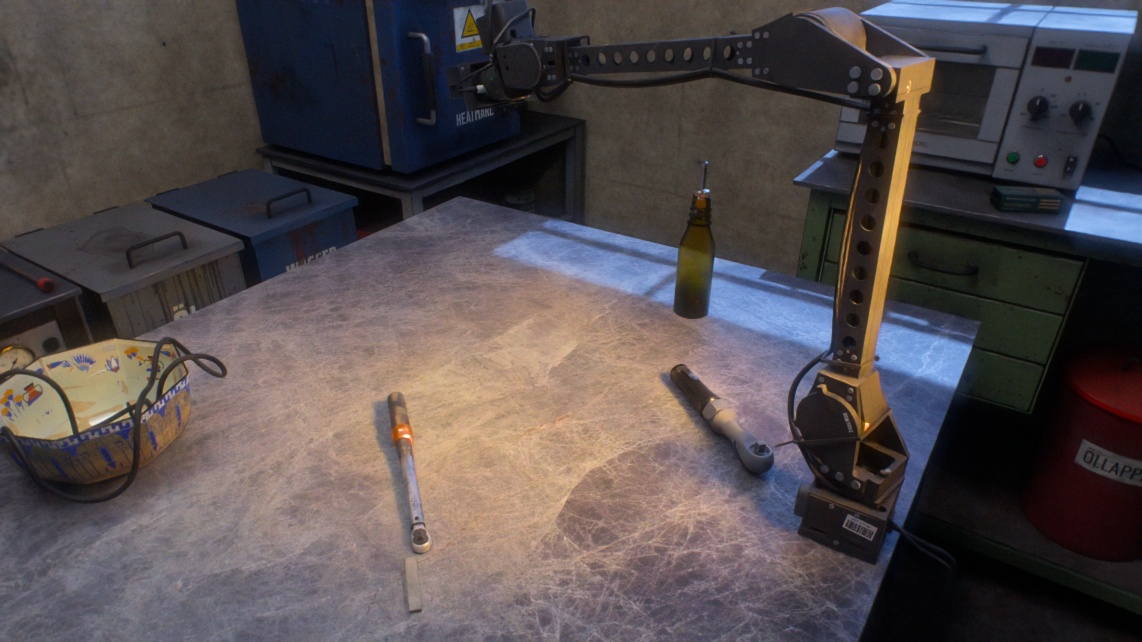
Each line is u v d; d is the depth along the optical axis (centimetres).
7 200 175.3
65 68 177.4
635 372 121.5
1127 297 184.2
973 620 169.9
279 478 99.7
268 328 134.7
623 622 79.5
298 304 142.7
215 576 85.2
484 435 107.4
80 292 133.1
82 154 185.8
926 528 176.7
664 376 120.4
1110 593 158.2
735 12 209.3
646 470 100.6
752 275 152.5
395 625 79.3
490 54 103.5
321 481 99.1
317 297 145.1
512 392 116.8
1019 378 150.7
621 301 143.0
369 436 107.4
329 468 101.4
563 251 163.4
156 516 93.6
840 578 84.5
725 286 148.2
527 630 78.7
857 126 162.8
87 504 95.6
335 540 89.9
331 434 107.8
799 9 199.6
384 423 110.0
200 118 207.9
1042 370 147.7
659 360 124.6
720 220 238.5
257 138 224.1
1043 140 144.6
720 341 129.8
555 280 151.0
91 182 189.3
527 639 77.7
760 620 79.6
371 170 200.5
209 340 131.1
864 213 75.0
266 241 175.3
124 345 108.5
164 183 204.8
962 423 206.2
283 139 214.2
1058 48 137.3
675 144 236.5
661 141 238.8
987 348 151.9
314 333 133.1
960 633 166.9
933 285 153.6
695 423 109.6
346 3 178.6
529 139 228.2
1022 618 170.3
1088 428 153.4
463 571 85.7
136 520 93.0
